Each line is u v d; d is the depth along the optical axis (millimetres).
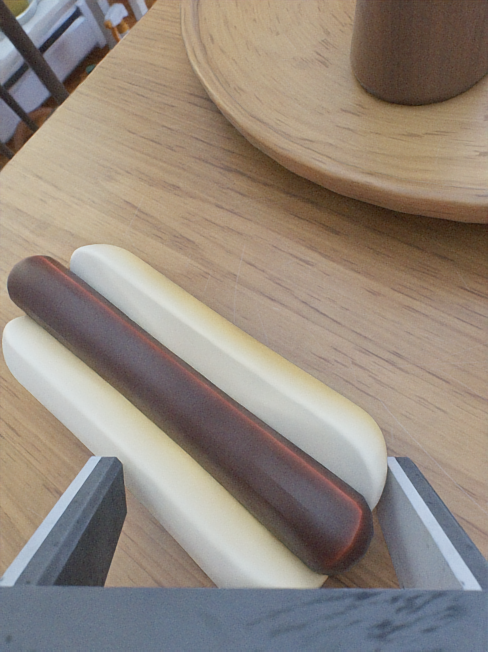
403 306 177
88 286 166
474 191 149
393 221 193
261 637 60
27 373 152
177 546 161
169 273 209
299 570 114
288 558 116
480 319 168
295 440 130
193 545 120
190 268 207
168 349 155
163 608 64
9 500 182
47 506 178
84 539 101
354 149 175
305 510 112
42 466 185
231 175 223
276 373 134
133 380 148
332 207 202
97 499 112
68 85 1538
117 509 126
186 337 150
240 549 113
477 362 162
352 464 117
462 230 184
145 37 284
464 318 169
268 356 141
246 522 122
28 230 241
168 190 229
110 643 60
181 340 152
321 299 186
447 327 170
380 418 162
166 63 269
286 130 187
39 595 67
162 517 129
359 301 182
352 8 207
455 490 148
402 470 122
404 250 186
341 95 187
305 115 187
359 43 171
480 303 170
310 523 110
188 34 217
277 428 133
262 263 199
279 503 116
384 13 153
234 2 228
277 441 127
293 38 208
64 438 188
